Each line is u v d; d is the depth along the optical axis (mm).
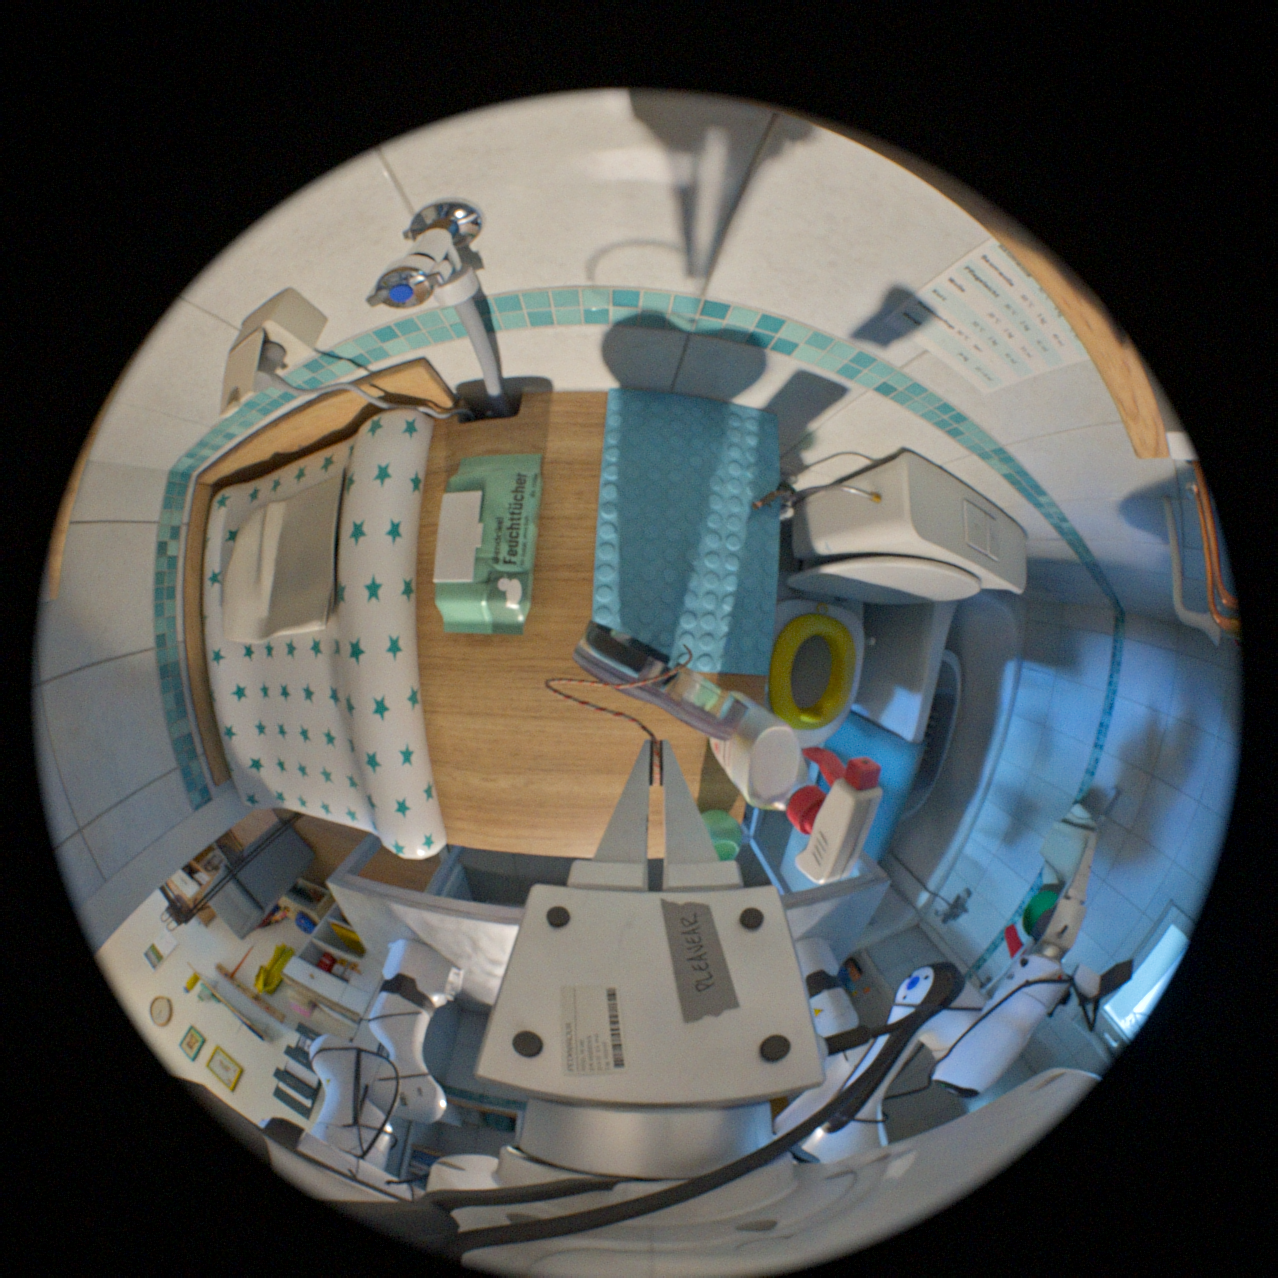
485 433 303
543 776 406
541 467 321
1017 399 100
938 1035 145
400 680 320
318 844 1405
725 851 456
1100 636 411
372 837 633
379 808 322
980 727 992
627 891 83
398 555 290
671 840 115
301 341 73
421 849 355
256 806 324
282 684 321
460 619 334
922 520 317
